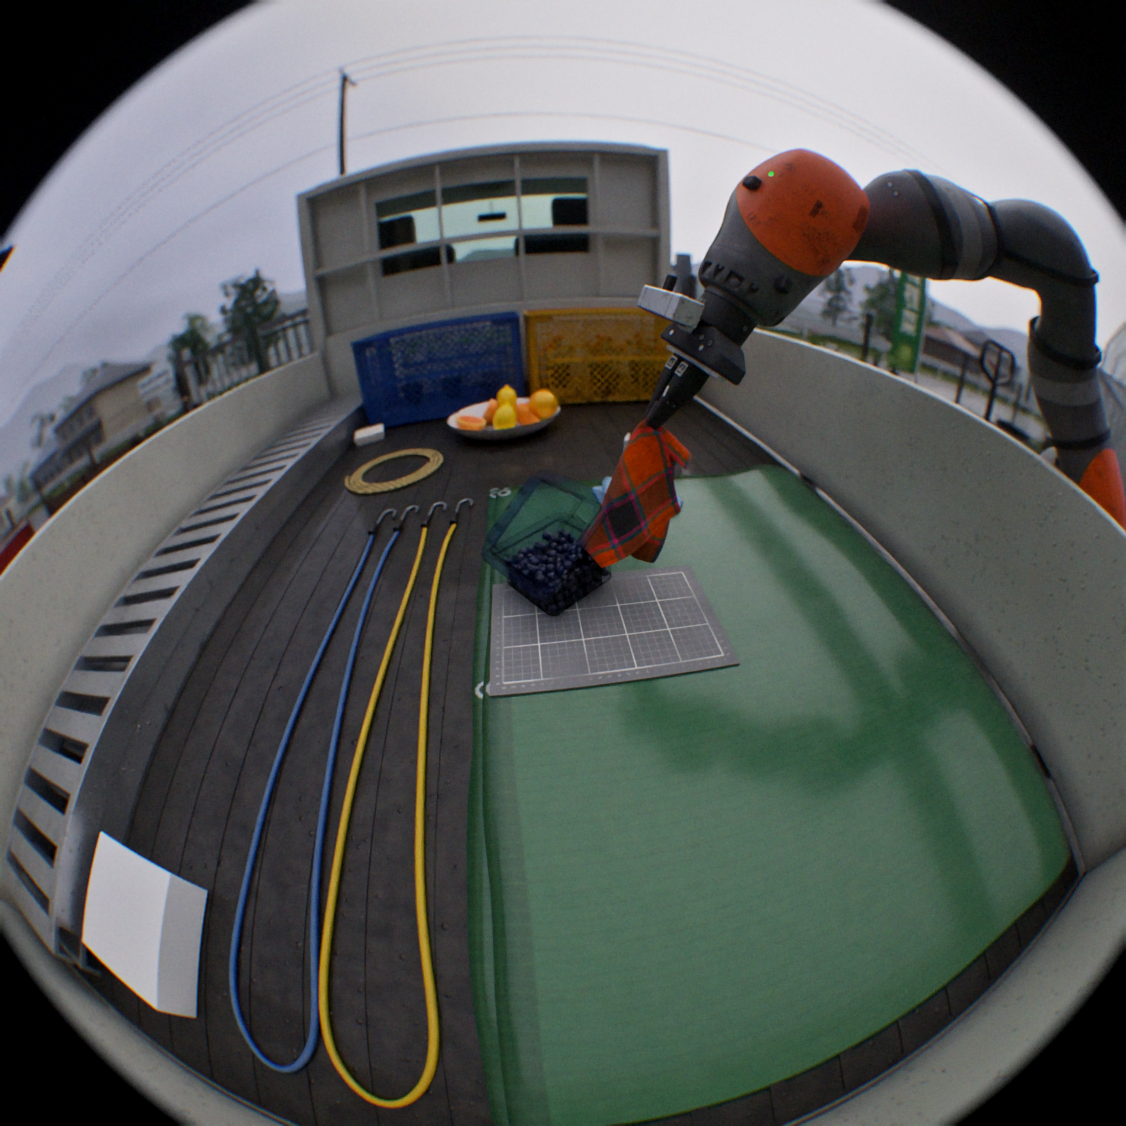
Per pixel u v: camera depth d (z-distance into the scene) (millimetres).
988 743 266
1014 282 187
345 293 1237
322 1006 155
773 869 254
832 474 693
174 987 96
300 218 918
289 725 367
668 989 190
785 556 573
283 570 606
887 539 566
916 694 354
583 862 278
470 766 350
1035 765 222
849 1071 86
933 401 402
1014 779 219
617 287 1386
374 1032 151
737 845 276
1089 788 137
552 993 194
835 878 235
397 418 1171
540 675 426
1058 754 207
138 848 212
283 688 415
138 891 144
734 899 241
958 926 152
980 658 372
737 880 253
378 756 354
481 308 1336
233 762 330
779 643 444
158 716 345
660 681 416
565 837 296
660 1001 183
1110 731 127
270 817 289
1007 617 324
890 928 182
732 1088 110
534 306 1357
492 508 715
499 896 256
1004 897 143
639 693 406
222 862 239
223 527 579
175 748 328
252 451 939
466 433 941
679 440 958
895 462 516
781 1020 150
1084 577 192
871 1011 128
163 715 355
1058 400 219
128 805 242
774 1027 147
